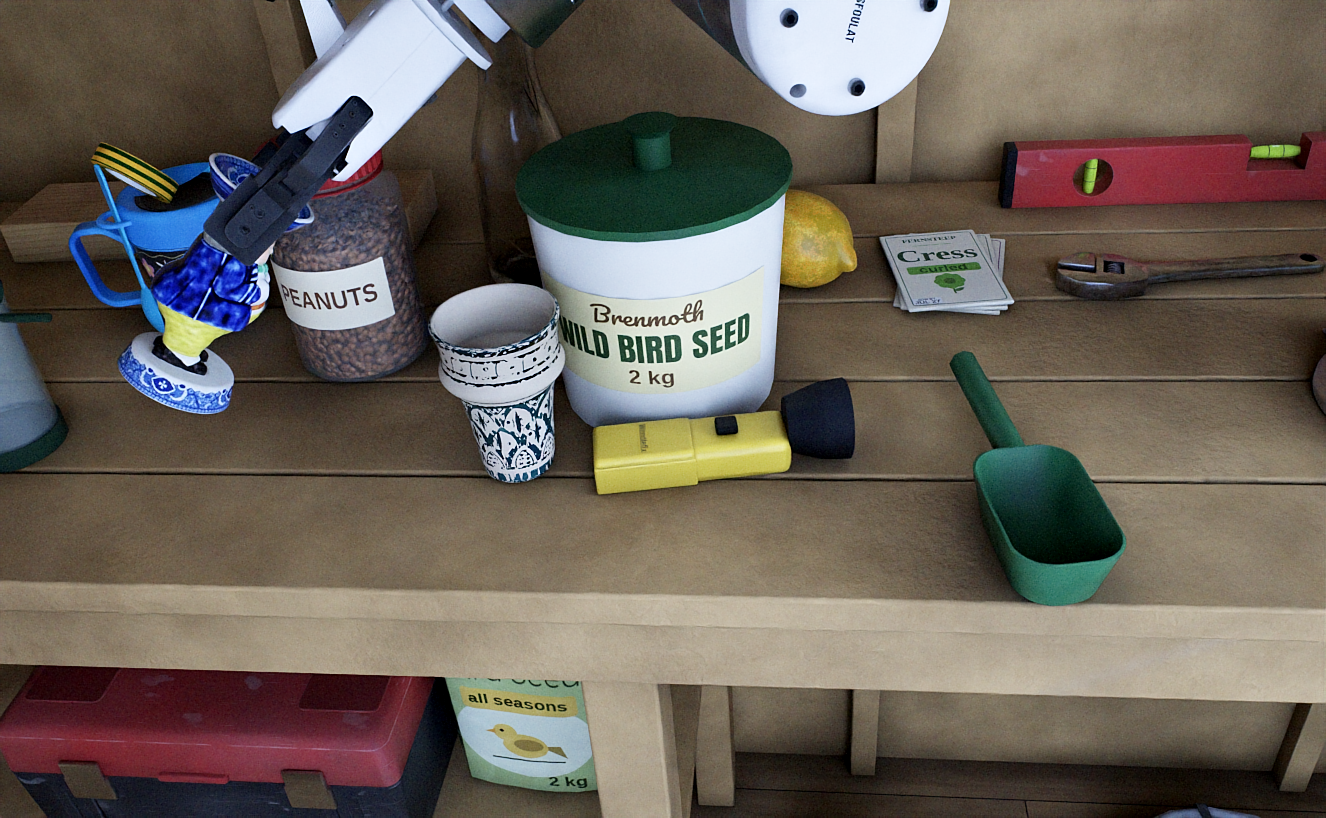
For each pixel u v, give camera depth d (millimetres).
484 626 681
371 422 786
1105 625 609
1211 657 638
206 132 1123
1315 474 676
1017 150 958
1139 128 1032
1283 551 626
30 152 1155
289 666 720
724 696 1395
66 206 1031
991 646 650
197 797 1086
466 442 760
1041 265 902
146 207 859
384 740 1027
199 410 654
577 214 667
